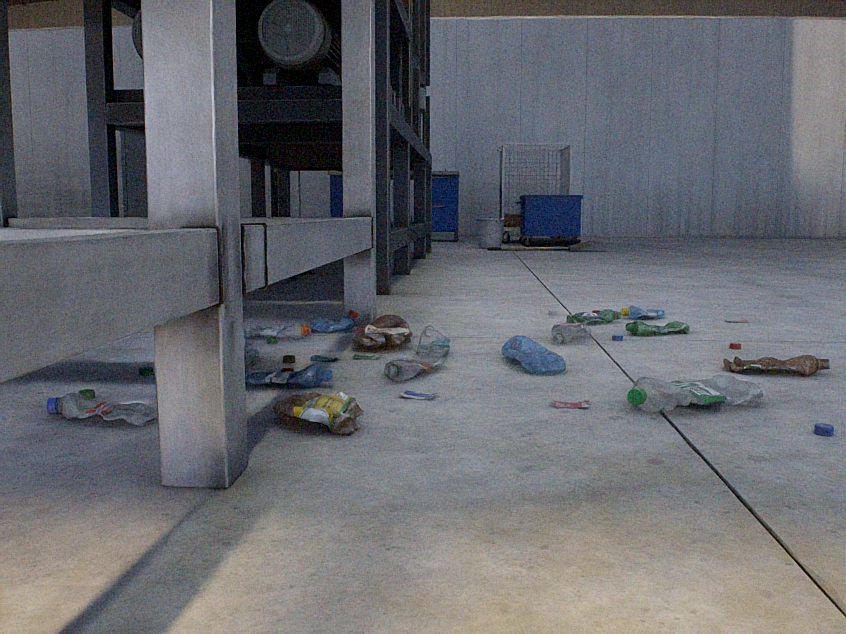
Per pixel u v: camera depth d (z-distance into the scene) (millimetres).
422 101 5574
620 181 10928
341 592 747
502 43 10774
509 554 832
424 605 723
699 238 10637
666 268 5004
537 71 10795
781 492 1011
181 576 776
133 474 1077
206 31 940
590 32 10670
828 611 703
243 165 11266
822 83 10545
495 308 2930
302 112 3302
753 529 893
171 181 970
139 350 2034
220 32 966
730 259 5988
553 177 10985
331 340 2203
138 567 794
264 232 1189
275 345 2118
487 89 10877
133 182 11414
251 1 3837
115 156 3462
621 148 10863
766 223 10867
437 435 1276
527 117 10893
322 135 4353
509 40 10761
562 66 10761
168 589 748
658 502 980
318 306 2977
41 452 1169
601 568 798
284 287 3703
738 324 2530
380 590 752
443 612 710
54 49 11216
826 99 10571
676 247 7929
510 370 1796
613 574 784
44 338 575
